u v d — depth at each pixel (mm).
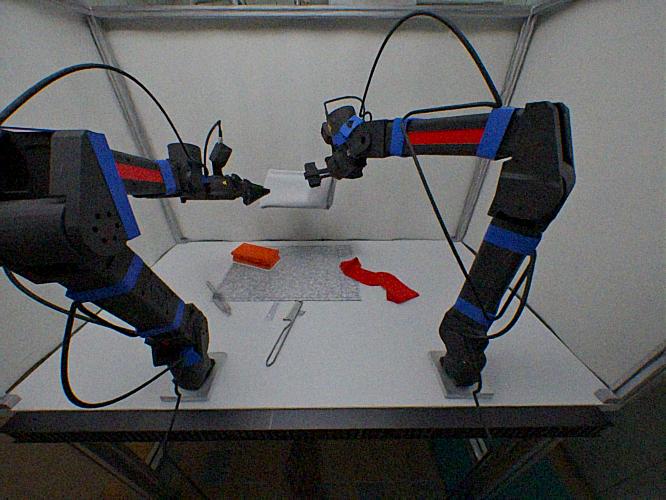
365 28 606
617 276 420
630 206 404
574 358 485
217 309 607
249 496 815
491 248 306
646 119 384
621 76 419
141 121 710
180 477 858
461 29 609
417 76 658
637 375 381
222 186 523
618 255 420
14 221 180
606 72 441
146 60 635
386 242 912
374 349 504
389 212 869
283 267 762
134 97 678
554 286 545
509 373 458
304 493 821
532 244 271
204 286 687
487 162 755
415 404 410
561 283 528
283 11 570
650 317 379
